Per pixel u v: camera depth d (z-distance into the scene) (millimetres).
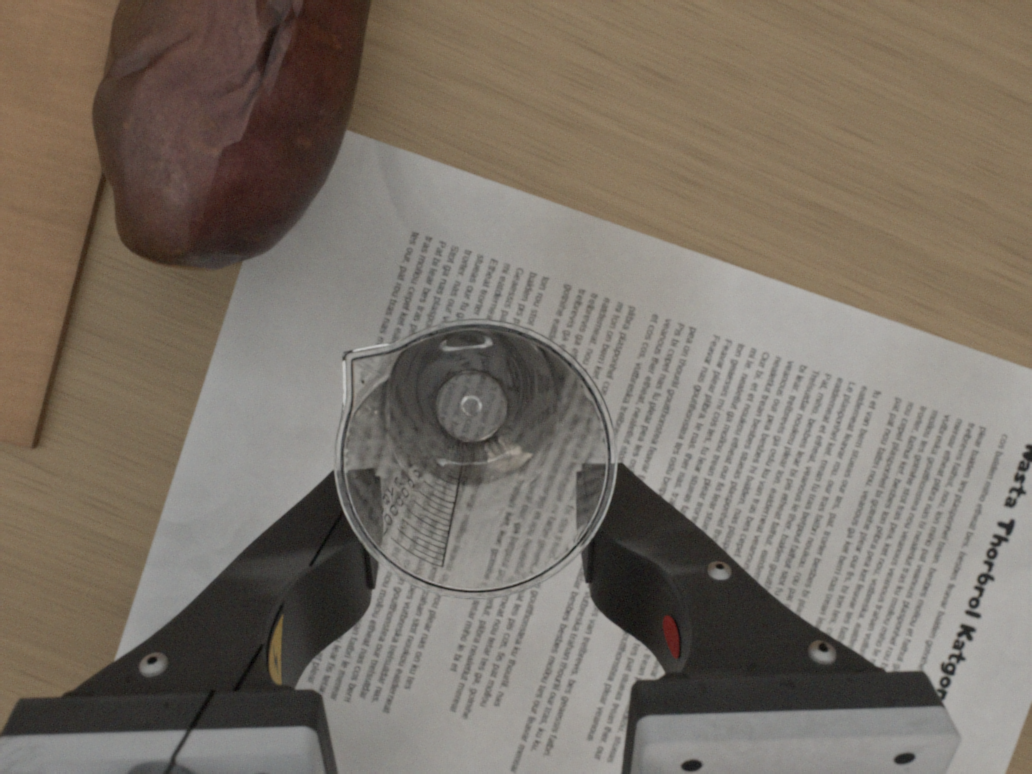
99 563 276
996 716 294
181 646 139
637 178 277
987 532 290
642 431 282
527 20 273
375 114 272
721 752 115
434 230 275
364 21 241
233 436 276
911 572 289
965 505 289
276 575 153
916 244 283
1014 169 283
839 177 280
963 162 282
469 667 284
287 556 158
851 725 115
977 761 294
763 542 286
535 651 285
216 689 131
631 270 279
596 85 275
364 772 284
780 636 140
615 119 276
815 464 285
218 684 132
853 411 285
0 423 267
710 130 277
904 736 114
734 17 276
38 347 267
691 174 278
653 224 278
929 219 283
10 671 277
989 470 288
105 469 274
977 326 286
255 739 114
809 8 277
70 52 262
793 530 286
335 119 237
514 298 277
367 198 273
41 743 113
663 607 158
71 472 274
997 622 292
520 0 272
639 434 282
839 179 280
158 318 272
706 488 284
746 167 279
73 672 278
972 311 285
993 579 291
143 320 272
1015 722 294
